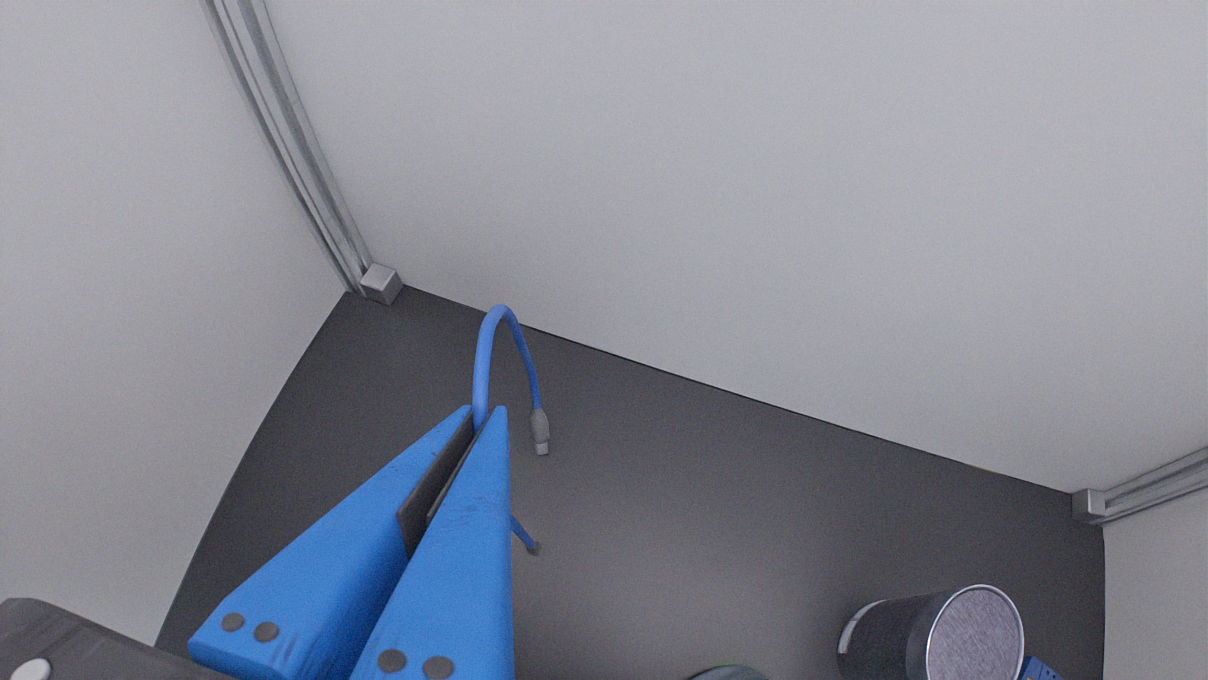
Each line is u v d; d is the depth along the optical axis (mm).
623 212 295
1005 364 271
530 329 452
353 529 90
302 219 376
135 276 227
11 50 111
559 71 227
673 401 419
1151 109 116
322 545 82
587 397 418
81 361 196
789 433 405
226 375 332
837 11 157
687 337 380
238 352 341
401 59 246
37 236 153
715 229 280
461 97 259
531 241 349
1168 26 92
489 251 377
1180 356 190
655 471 386
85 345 198
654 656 308
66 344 184
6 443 149
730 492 377
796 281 290
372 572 84
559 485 377
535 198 310
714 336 367
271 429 384
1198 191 125
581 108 242
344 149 329
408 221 380
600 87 228
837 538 356
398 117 286
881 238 239
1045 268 203
